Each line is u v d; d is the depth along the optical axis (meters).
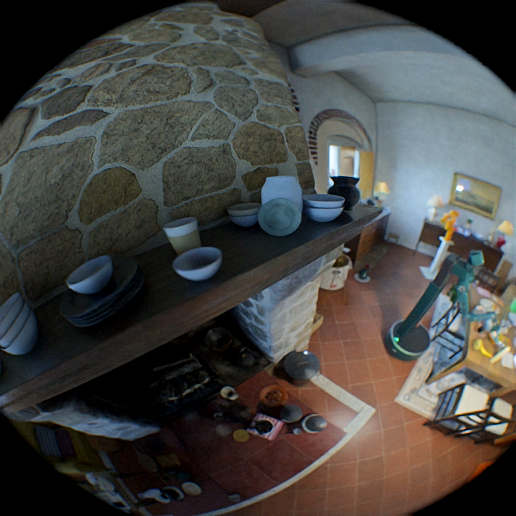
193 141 0.448
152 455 0.520
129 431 0.556
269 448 0.718
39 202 0.199
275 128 0.621
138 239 0.438
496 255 1.691
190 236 0.354
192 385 0.996
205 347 1.538
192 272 0.279
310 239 0.443
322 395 1.329
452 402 0.803
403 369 1.381
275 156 0.662
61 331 0.189
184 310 0.278
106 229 0.371
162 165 0.419
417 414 0.882
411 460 0.443
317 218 0.533
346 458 0.699
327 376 1.505
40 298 0.247
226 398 1.094
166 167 0.427
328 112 1.712
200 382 1.031
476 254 0.739
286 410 0.858
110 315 0.240
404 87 1.187
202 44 0.217
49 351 0.141
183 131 0.415
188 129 0.421
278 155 0.670
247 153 0.576
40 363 0.110
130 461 0.484
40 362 0.112
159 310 0.254
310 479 0.555
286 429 0.853
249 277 0.348
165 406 0.862
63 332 0.188
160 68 0.225
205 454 0.641
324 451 0.653
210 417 0.937
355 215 0.618
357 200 0.619
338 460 0.697
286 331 1.175
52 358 0.132
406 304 2.193
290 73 1.070
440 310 1.941
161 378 1.000
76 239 0.314
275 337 1.110
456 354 1.186
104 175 0.318
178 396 0.891
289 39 0.565
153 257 0.425
